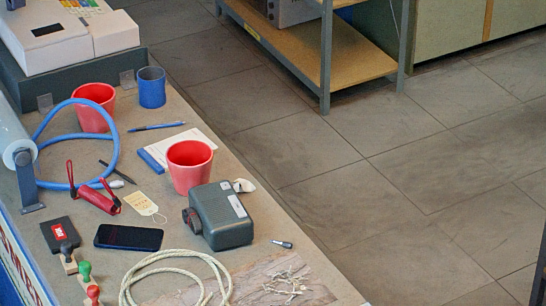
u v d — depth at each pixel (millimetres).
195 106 4337
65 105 2504
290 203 3847
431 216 3819
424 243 3696
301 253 2243
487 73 4644
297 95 4436
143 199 2366
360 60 4455
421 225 3775
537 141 4232
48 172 2433
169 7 5028
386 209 3840
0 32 2721
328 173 4004
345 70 4384
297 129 4232
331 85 4285
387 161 4081
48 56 2589
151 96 2644
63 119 2613
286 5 4568
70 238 2221
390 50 4662
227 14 4989
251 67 4604
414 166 4062
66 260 2153
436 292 3494
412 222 3787
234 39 4797
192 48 4719
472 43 4676
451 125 4300
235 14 4766
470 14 4571
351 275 3544
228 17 4966
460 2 4498
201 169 2331
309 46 4533
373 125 4276
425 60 4669
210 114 4294
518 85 4574
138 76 2657
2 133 2264
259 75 4553
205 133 2588
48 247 2219
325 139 4183
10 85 2648
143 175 2440
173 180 2366
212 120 4260
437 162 4089
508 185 3987
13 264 2648
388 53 4684
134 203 2353
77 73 2654
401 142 4187
